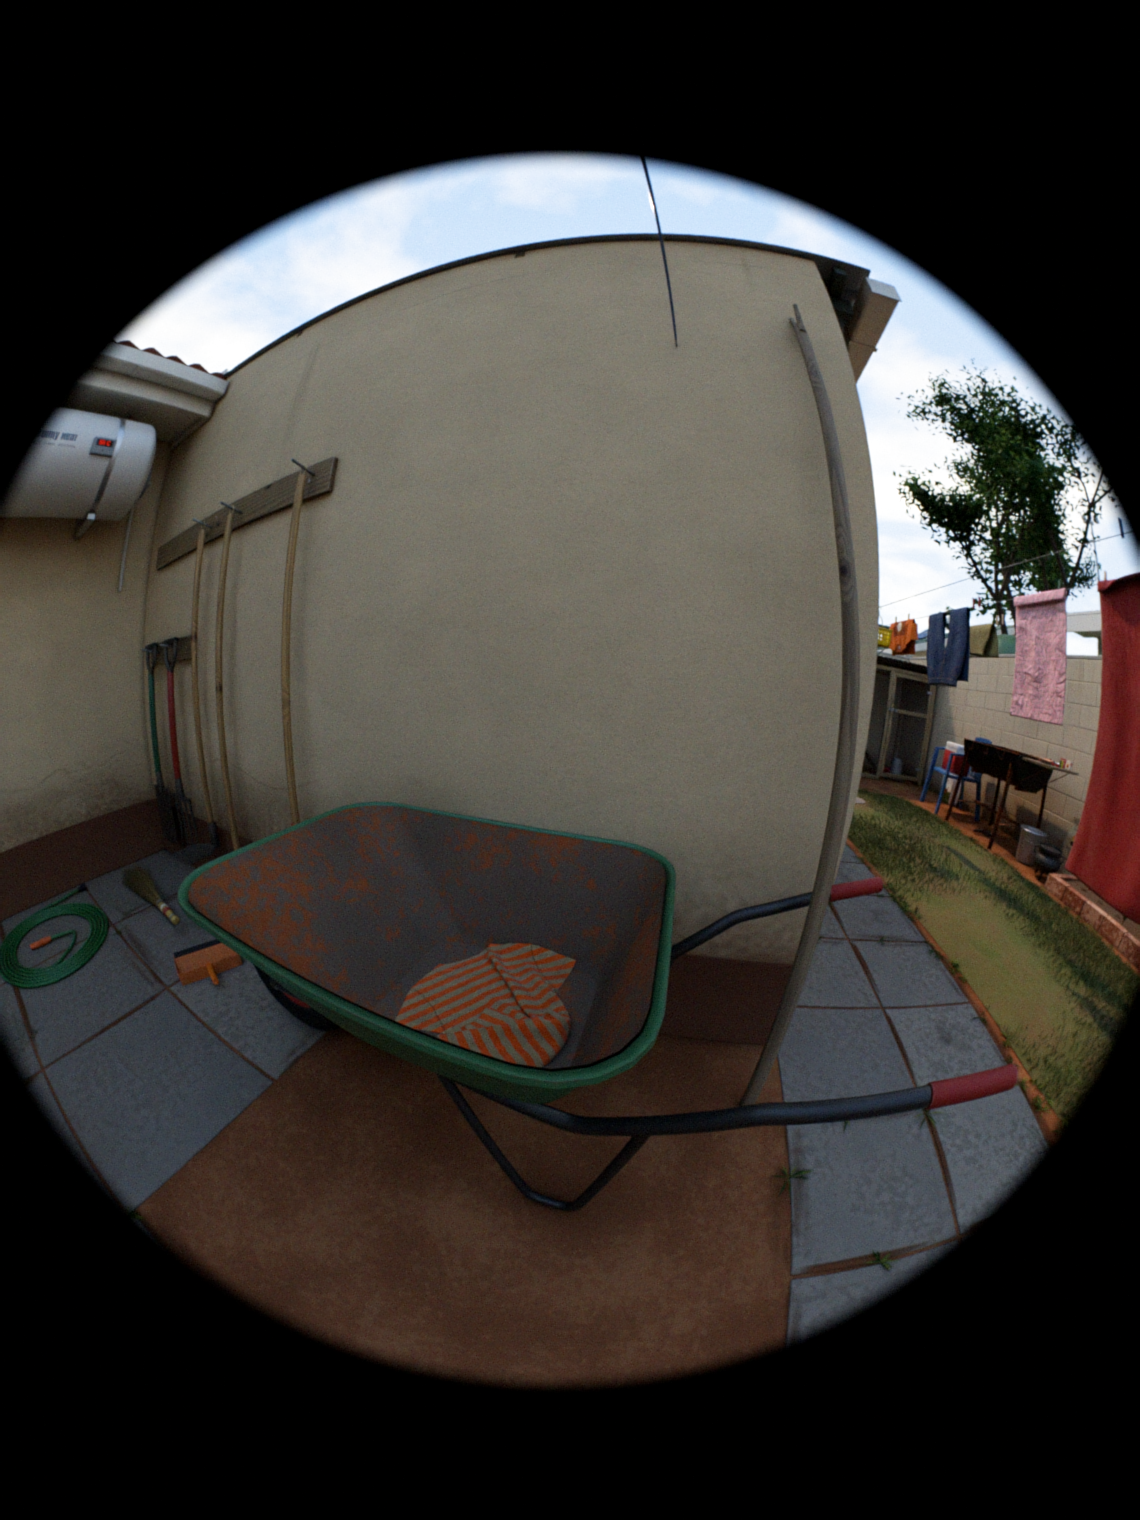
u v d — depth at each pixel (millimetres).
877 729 5353
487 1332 246
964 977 1052
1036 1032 630
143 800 1577
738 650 811
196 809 1497
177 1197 292
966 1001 931
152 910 1204
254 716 1239
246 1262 237
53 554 770
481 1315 283
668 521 788
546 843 943
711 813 898
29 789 873
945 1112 553
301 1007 903
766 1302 258
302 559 1057
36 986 523
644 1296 329
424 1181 572
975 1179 307
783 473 690
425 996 735
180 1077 599
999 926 1313
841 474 569
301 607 1090
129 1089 472
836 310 549
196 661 1225
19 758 809
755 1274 332
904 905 1655
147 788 1601
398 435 893
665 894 708
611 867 899
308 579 1063
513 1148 687
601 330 689
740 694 829
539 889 926
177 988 887
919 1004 997
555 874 924
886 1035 907
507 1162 571
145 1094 490
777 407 645
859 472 632
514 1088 438
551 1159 665
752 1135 689
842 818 656
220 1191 369
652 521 797
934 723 4276
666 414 723
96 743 1263
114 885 1259
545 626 911
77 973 705
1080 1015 554
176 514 1229
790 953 909
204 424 1095
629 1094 850
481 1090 550
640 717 898
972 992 965
